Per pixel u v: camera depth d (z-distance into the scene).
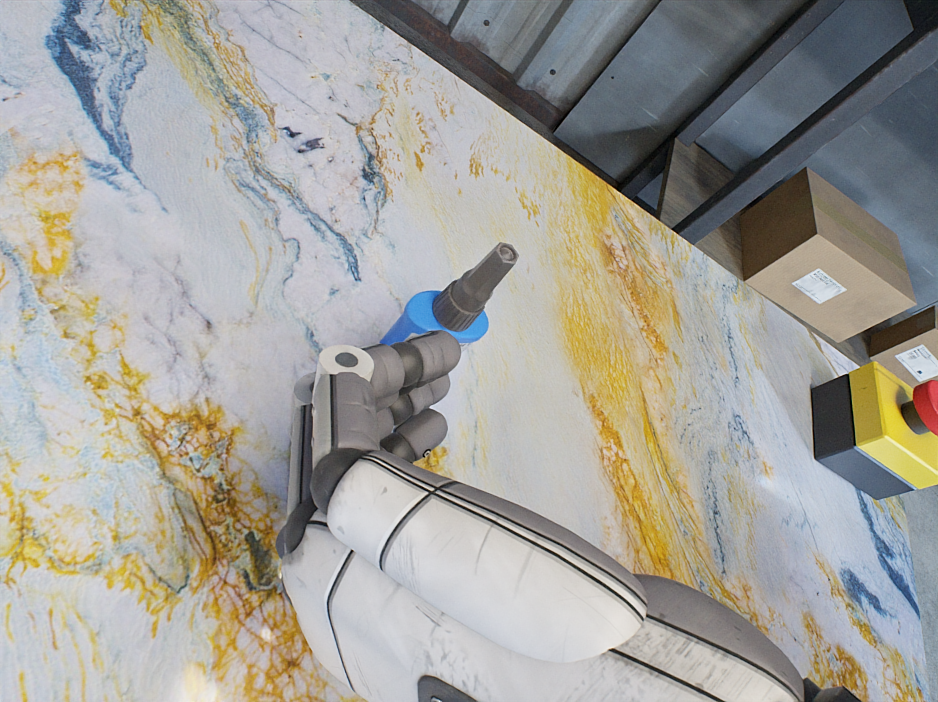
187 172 0.306
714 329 0.460
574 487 0.332
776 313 0.513
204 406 0.259
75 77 0.300
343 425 0.133
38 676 0.195
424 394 0.203
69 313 0.250
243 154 0.328
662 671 0.099
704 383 0.425
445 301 0.249
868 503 0.454
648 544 0.338
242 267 0.297
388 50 0.426
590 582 0.107
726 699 0.096
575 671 0.103
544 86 1.777
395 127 0.394
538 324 0.375
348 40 0.411
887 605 0.412
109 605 0.213
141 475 0.236
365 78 0.402
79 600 0.209
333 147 0.361
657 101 1.645
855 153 1.579
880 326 1.707
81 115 0.293
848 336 1.521
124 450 0.237
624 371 0.392
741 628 0.108
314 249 0.322
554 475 0.329
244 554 0.241
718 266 0.503
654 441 0.376
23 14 0.302
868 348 1.614
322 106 0.371
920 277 1.776
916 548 1.766
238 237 0.303
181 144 0.312
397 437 0.208
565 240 0.423
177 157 0.307
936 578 1.748
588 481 0.338
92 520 0.222
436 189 0.386
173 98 0.322
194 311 0.276
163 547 0.229
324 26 0.406
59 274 0.255
